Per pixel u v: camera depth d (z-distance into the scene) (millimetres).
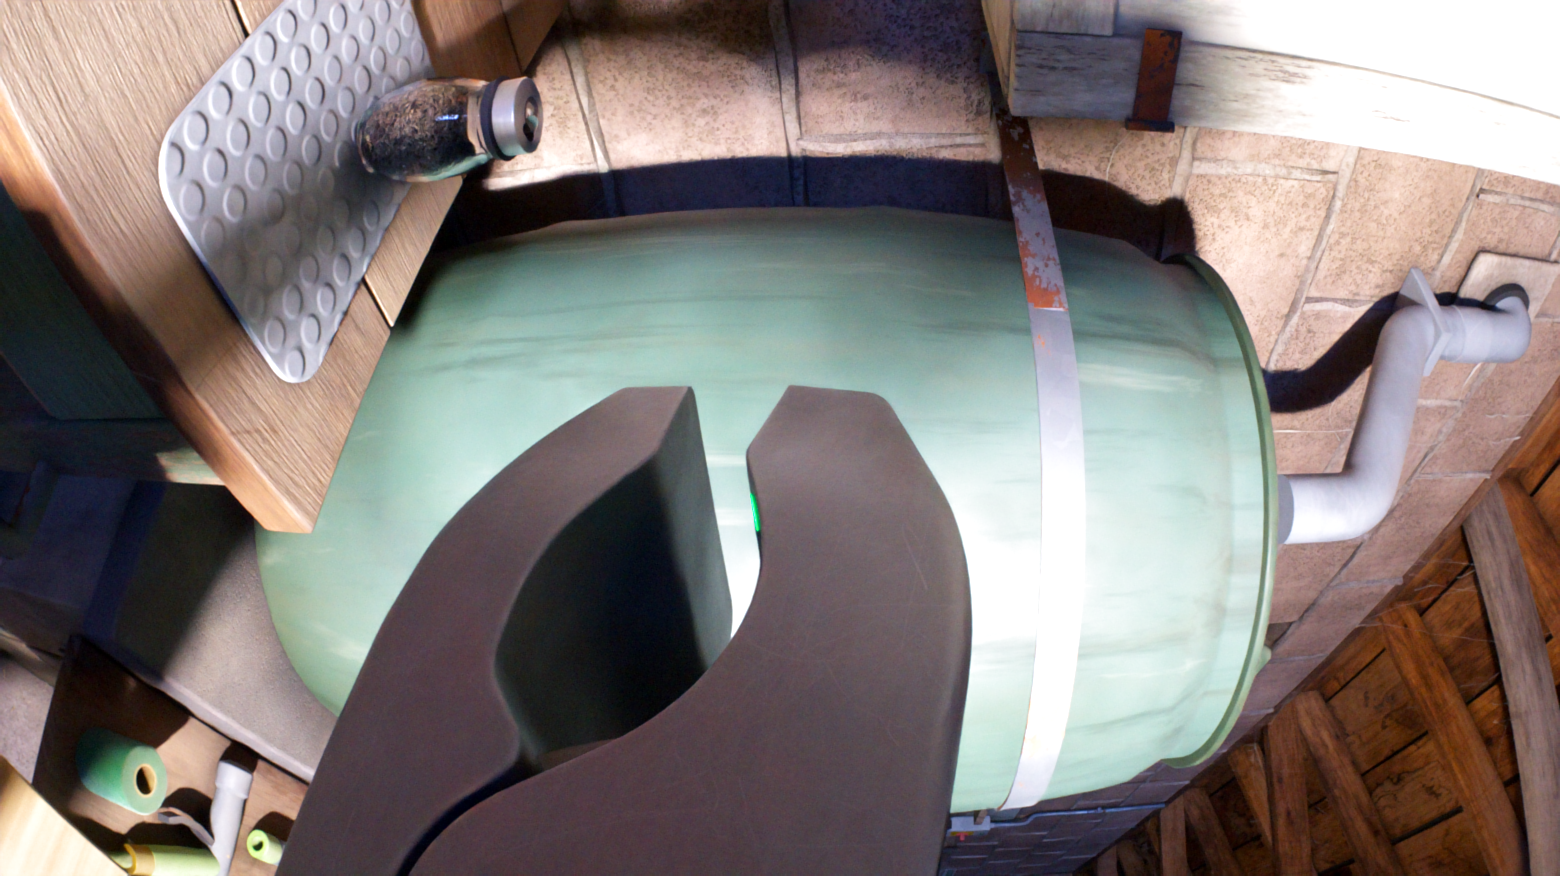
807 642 92
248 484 360
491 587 100
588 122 843
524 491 117
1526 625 1200
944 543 104
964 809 663
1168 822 3273
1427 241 870
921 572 100
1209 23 451
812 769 79
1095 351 571
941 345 569
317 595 599
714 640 166
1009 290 599
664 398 143
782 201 926
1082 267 627
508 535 108
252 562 623
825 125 844
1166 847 3207
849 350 568
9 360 320
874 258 616
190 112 277
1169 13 450
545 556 106
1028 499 538
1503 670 1192
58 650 619
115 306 260
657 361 574
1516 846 1432
